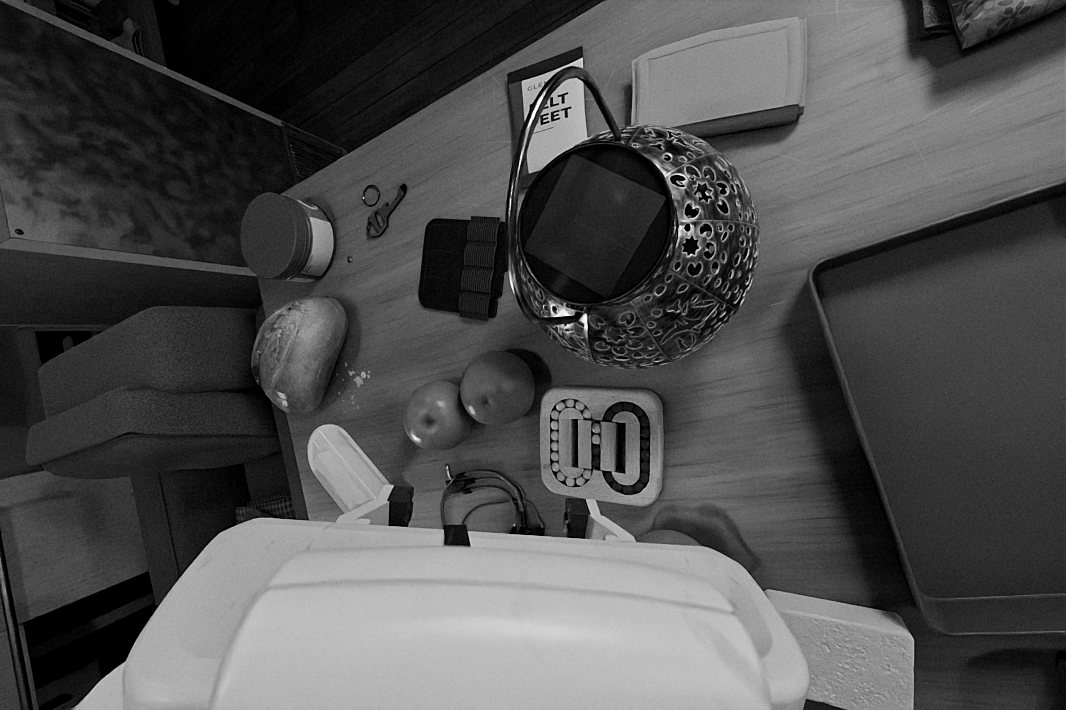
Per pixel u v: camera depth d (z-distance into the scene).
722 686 0.051
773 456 0.358
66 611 2.059
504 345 0.455
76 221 0.787
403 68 1.379
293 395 0.501
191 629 0.123
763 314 0.355
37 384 2.147
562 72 0.158
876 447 0.326
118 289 0.941
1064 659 0.287
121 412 0.680
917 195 0.311
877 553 0.333
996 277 0.294
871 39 0.317
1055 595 0.290
